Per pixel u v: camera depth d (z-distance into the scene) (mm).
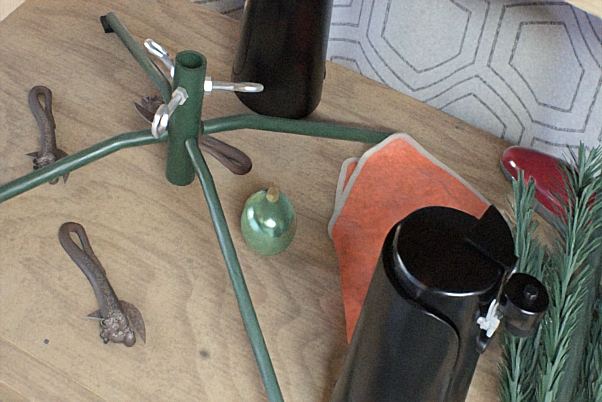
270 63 1072
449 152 1133
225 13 1350
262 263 946
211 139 1047
